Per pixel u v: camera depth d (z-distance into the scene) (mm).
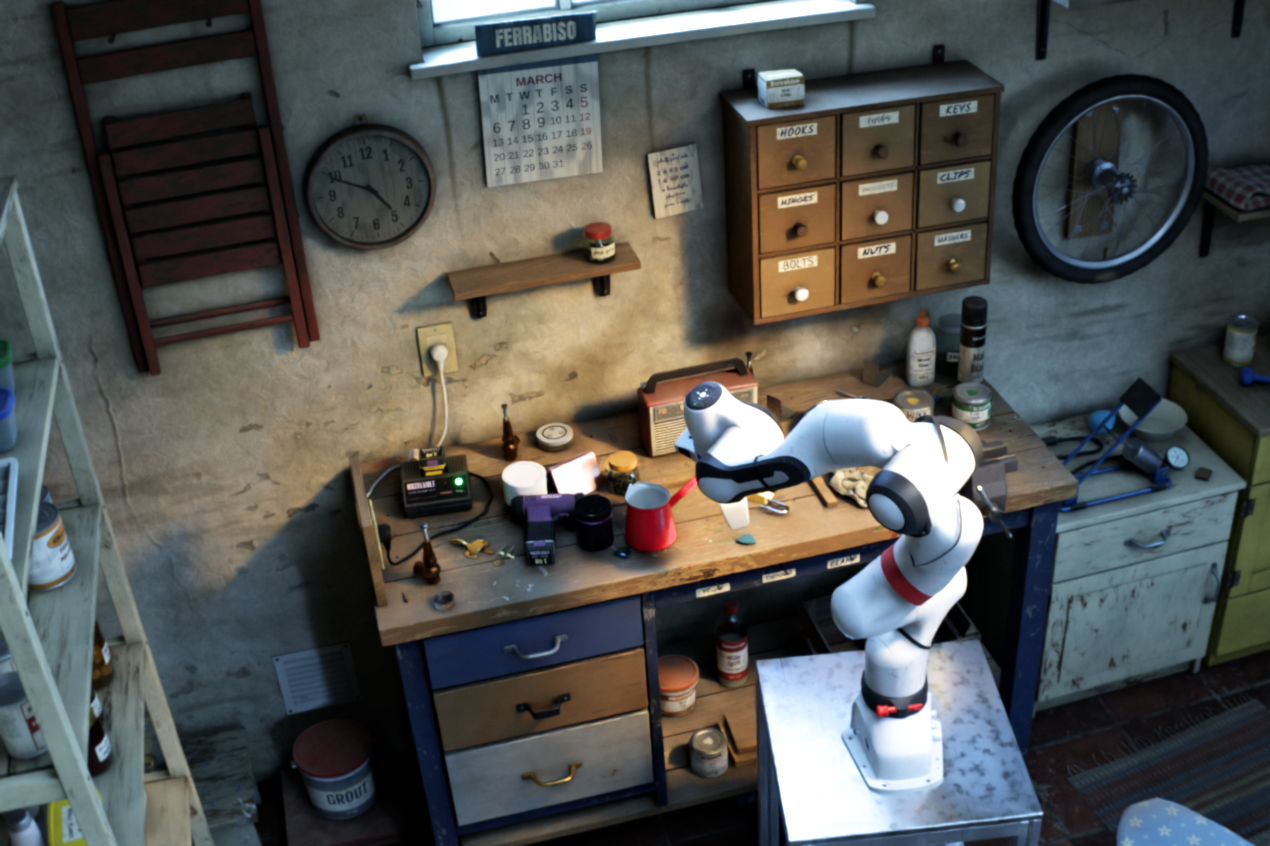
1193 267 3613
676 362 3351
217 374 3065
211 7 2668
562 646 2921
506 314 3177
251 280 2981
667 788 3300
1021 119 3269
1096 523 3374
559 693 2981
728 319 3331
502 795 3084
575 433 3307
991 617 3814
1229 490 3444
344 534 3347
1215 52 3313
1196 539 3498
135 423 3069
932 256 3171
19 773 2070
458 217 3035
